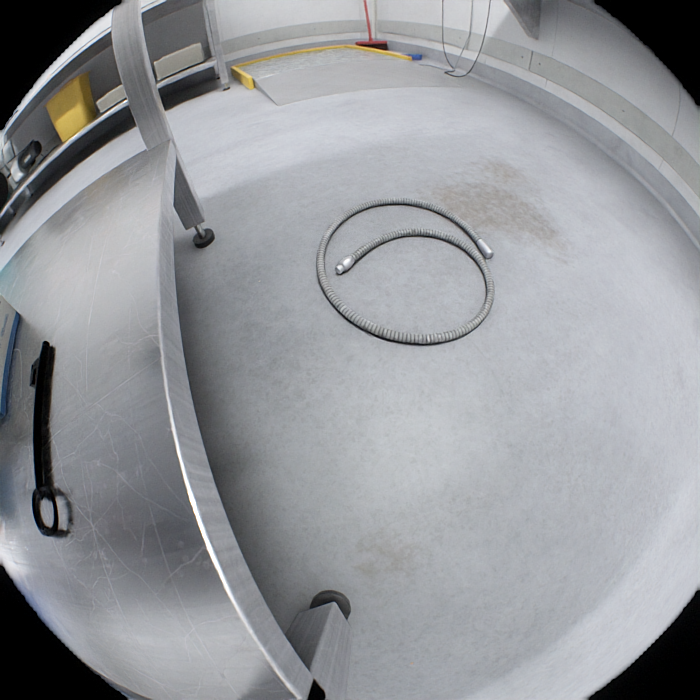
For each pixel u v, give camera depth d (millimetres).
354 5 1301
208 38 1100
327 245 476
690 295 443
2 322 134
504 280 439
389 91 923
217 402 357
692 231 564
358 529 288
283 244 481
